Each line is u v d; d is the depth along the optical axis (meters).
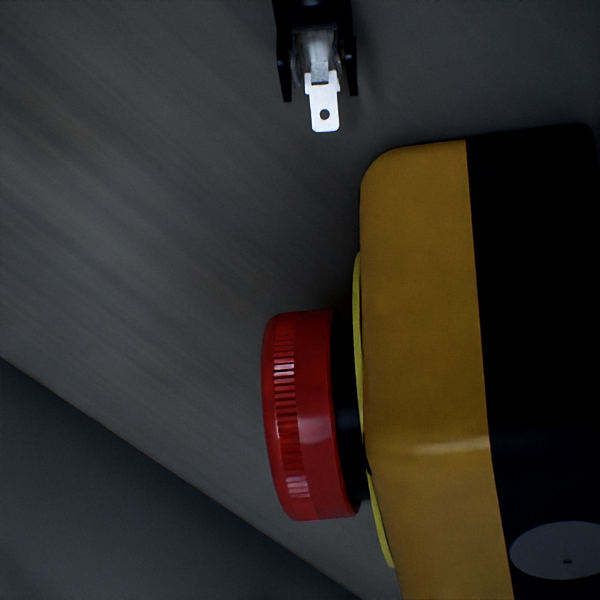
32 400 0.378
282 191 0.316
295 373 0.292
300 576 0.439
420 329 0.272
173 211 0.320
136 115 0.301
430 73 0.292
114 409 0.371
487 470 0.258
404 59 0.290
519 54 0.289
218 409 0.371
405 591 0.295
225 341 0.352
